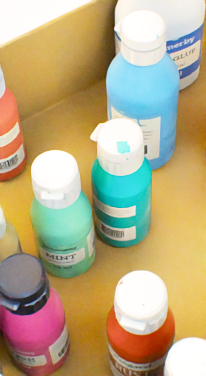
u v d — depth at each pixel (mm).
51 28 512
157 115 485
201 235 508
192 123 558
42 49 522
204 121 558
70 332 476
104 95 575
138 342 396
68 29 522
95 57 559
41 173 421
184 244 505
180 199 524
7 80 524
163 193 527
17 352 432
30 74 533
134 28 448
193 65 555
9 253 433
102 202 465
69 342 463
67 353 460
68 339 454
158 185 531
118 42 530
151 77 466
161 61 466
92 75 572
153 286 382
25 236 514
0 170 523
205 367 359
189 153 544
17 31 620
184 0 503
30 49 515
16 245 438
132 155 430
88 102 572
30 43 511
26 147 552
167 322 401
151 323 383
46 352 431
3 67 513
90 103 571
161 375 392
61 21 513
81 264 482
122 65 469
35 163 424
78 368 464
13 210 525
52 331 417
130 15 453
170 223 514
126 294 380
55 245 458
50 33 515
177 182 531
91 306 485
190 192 527
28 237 513
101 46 554
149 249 505
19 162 528
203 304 482
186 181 531
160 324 391
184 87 569
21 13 630
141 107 476
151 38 444
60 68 546
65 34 524
